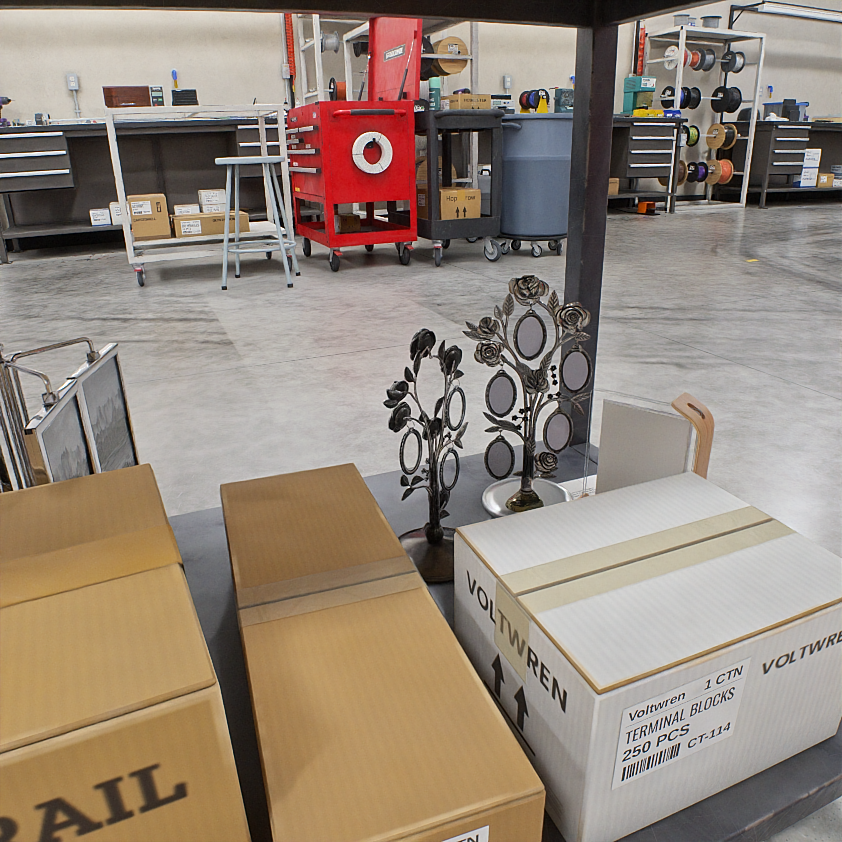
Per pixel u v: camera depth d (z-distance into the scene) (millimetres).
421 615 509
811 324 2567
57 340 2589
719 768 464
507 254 4308
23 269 4327
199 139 5434
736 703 440
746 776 485
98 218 4786
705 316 2705
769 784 482
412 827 346
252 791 491
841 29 7707
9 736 269
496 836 368
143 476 491
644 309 2834
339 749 395
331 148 3526
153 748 296
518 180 3974
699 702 422
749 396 1850
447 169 4422
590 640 420
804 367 2078
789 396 1844
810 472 1418
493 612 501
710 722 436
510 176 4000
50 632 330
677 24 6401
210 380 2081
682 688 409
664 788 445
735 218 6208
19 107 4938
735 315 2714
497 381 822
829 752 506
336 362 2223
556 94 6091
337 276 3703
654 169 6442
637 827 450
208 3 669
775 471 1427
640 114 6291
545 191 3960
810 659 459
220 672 608
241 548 600
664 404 700
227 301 3167
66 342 612
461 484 939
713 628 426
